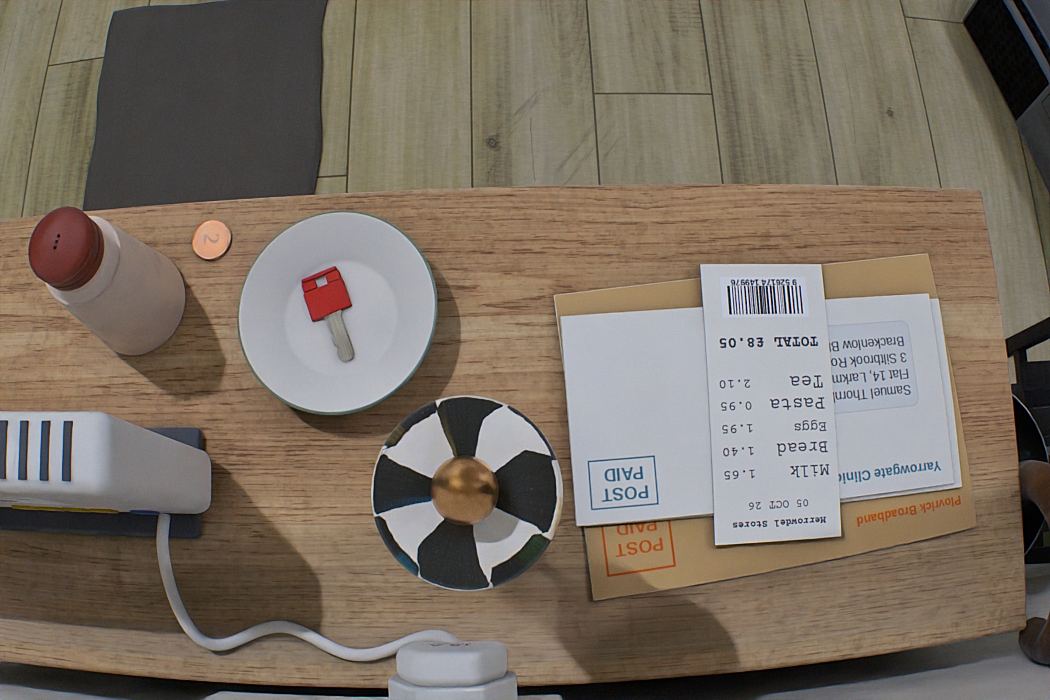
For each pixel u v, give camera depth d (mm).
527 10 1442
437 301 478
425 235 511
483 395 492
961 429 489
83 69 1416
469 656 310
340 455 484
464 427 305
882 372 491
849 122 1409
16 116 1396
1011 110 1402
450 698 303
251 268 480
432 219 514
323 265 498
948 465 480
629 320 496
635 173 1380
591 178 1377
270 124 1382
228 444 484
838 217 518
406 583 469
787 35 1443
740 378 489
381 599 467
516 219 514
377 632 463
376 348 489
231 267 506
